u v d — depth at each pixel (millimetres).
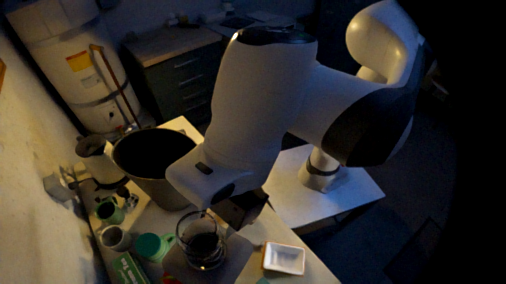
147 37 1614
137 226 805
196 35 1519
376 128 183
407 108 181
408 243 1224
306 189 932
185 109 1850
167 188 629
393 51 265
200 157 249
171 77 1566
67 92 1307
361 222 1373
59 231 608
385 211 1390
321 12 2107
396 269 1143
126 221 823
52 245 533
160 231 783
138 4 1506
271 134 209
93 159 787
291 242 701
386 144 187
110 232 744
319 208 871
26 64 1193
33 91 1084
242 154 222
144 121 1710
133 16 1552
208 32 1529
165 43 1495
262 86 179
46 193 665
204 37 1479
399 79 218
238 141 218
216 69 1712
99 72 1271
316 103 221
